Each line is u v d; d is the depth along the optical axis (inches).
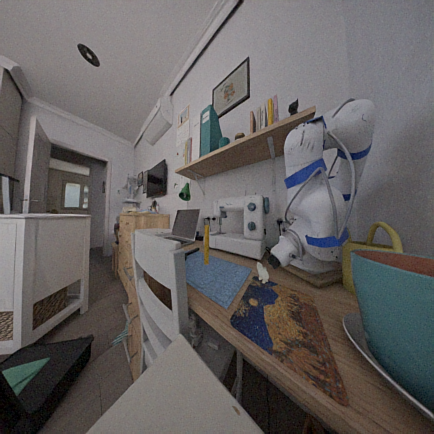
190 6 34.67
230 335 6.88
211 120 27.50
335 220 7.97
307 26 21.94
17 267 24.30
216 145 29.59
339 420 3.70
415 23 8.31
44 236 28.62
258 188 28.22
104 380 23.31
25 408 16.04
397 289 4.06
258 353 5.74
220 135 31.55
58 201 158.86
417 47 8.32
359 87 15.60
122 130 90.86
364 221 15.39
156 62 48.95
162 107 54.33
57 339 30.22
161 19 37.20
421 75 8.19
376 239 13.24
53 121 69.67
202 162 29.52
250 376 25.21
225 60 36.68
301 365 5.06
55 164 139.22
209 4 34.27
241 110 32.06
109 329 34.49
